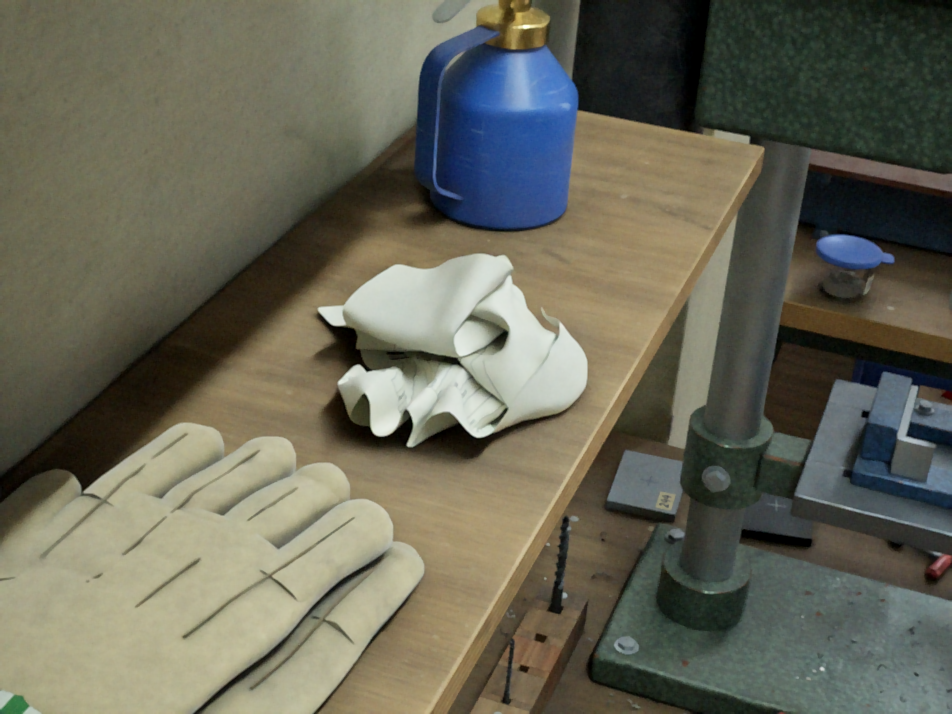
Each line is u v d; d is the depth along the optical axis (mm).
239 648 535
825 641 1442
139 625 533
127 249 716
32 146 627
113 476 604
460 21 1067
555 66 877
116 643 525
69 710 497
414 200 921
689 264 874
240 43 774
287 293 813
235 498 605
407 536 642
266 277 826
